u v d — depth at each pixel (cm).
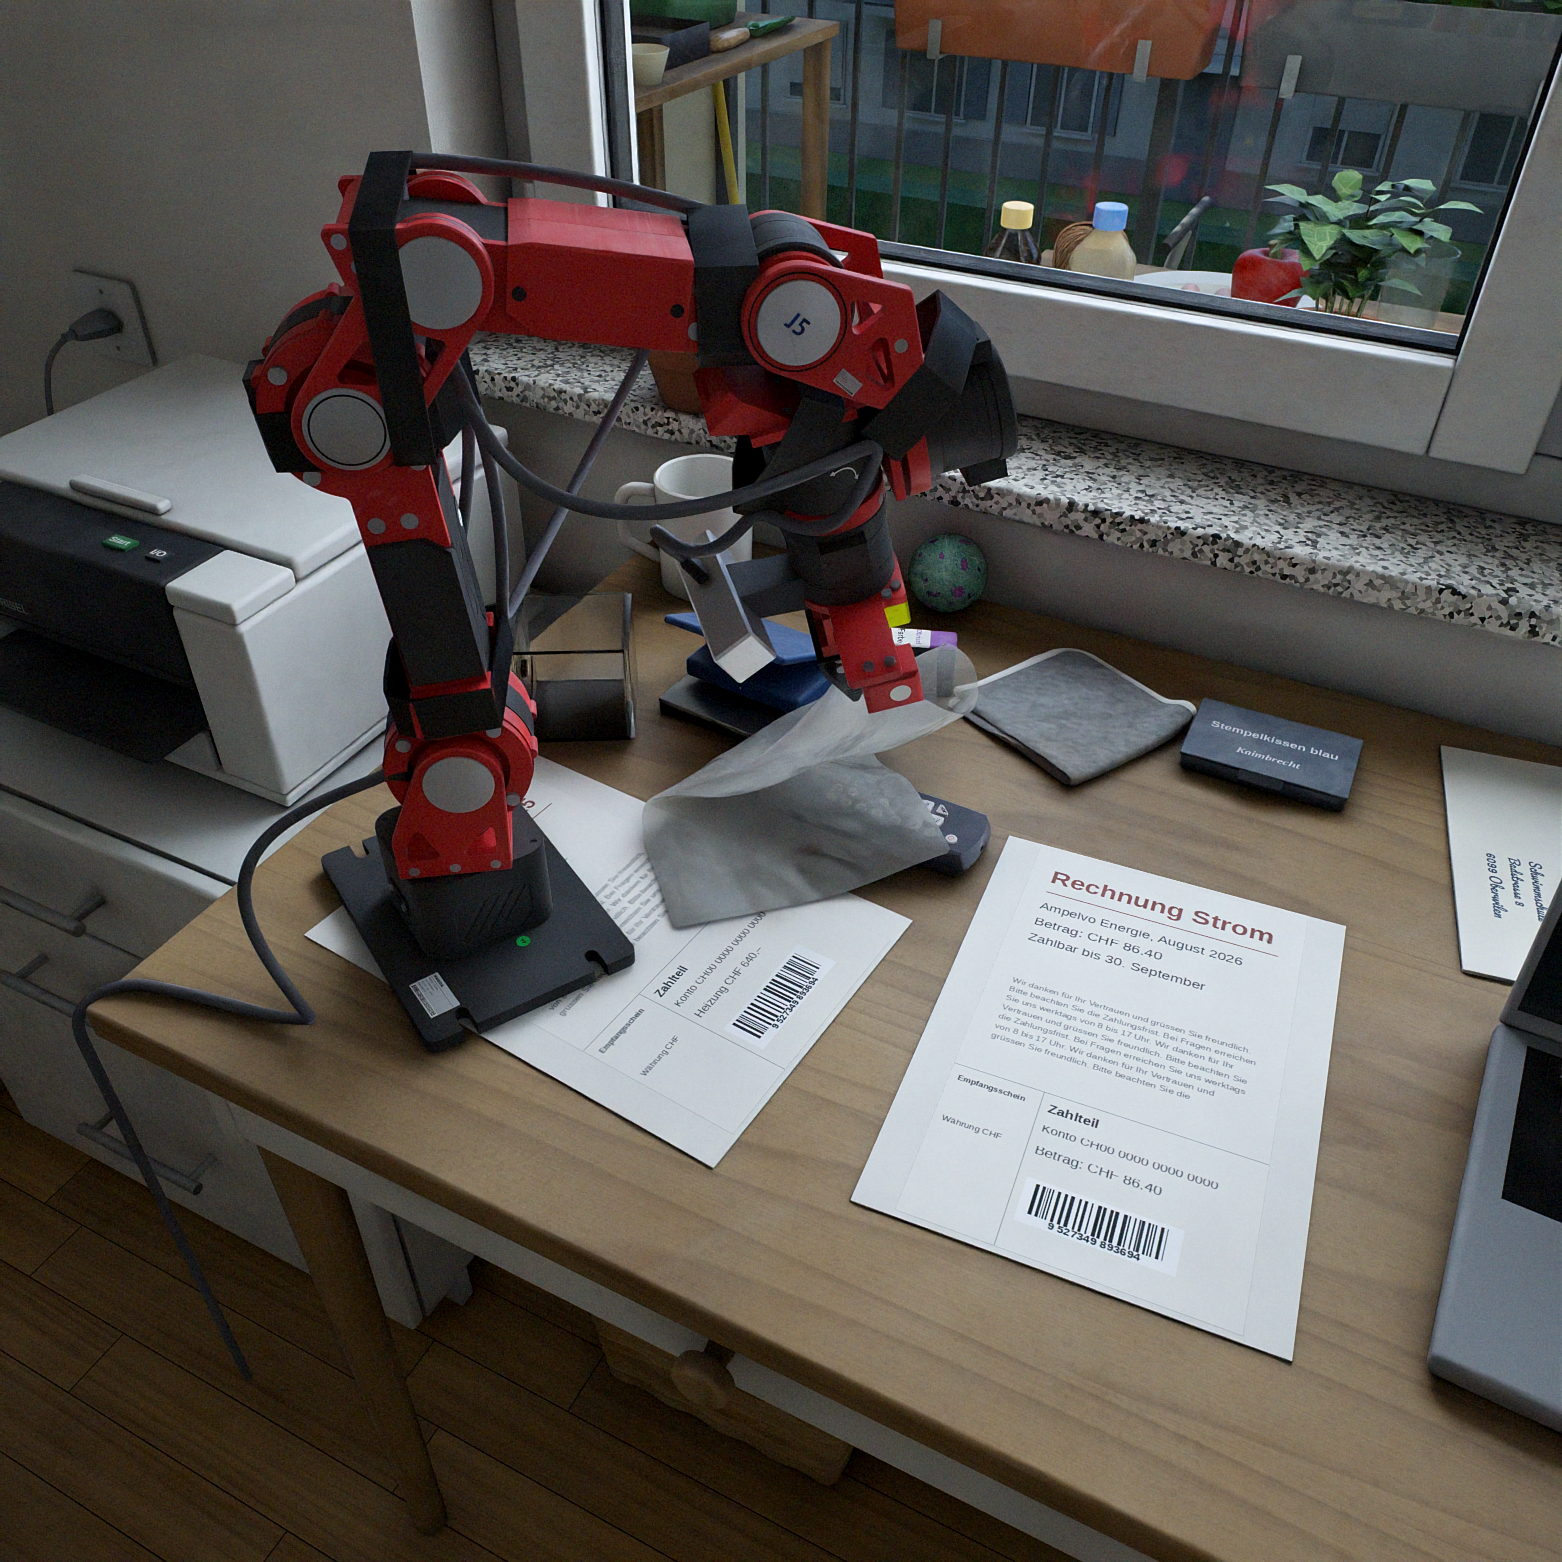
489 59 114.2
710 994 75.6
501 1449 128.5
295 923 79.7
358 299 53.4
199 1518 123.2
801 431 60.6
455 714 66.7
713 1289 61.6
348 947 78.1
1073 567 106.2
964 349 60.7
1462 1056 72.9
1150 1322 60.6
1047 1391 58.1
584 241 54.9
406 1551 121.3
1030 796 89.9
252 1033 73.1
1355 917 81.2
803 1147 67.8
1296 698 99.3
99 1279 141.8
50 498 106.7
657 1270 62.3
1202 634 104.4
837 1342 59.7
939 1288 61.8
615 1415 131.1
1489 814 88.5
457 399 59.5
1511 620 89.6
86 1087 135.0
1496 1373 57.3
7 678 108.5
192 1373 133.9
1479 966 77.7
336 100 112.8
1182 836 86.9
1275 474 103.5
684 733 95.0
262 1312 139.1
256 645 97.5
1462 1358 57.8
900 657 66.9
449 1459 127.7
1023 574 108.6
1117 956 78.3
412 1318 131.0
